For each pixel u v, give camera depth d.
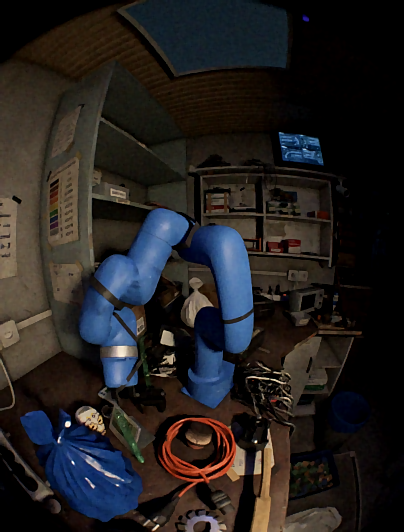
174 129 0.967
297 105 0.639
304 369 0.981
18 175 0.390
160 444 0.337
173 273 1.411
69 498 0.108
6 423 0.249
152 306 1.074
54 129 0.423
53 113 0.393
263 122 0.961
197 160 1.360
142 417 0.426
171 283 1.215
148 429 0.385
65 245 0.519
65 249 0.523
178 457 0.309
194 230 0.340
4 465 0.115
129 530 0.095
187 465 0.262
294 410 1.144
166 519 0.134
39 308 0.598
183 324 1.021
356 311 1.251
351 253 1.472
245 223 1.391
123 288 0.291
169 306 1.163
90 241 0.486
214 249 0.295
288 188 1.199
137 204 0.697
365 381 1.234
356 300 1.232
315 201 1.151
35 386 0.451
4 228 0.400
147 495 0.203
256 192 1.293
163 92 0.675
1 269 0.415
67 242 0.510
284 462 0.258
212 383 0.473
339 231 1.276
